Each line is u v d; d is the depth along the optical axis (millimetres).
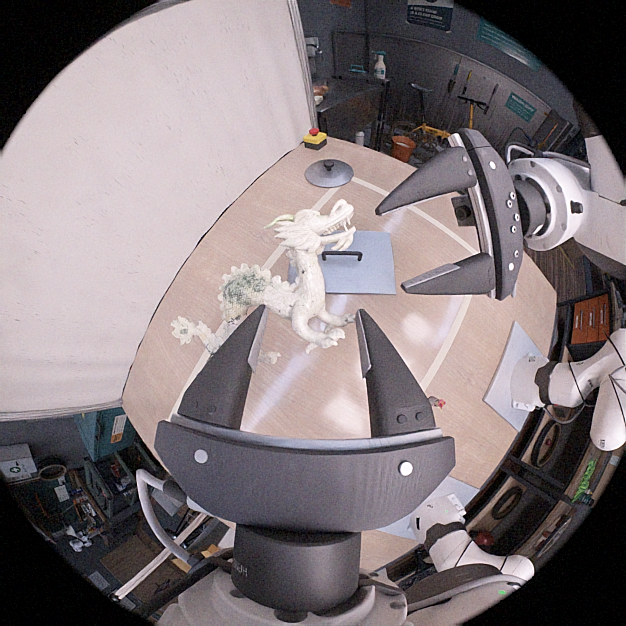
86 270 247
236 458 53
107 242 271
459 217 142
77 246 197
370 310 433
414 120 1230
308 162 552
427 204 459
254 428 422
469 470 297
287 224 110
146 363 508
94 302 304
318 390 419
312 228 109
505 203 68
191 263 541
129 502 727
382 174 500
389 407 73
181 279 536
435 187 83
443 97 725
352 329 432
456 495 273
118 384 482
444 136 980
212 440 57
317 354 434
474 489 262
